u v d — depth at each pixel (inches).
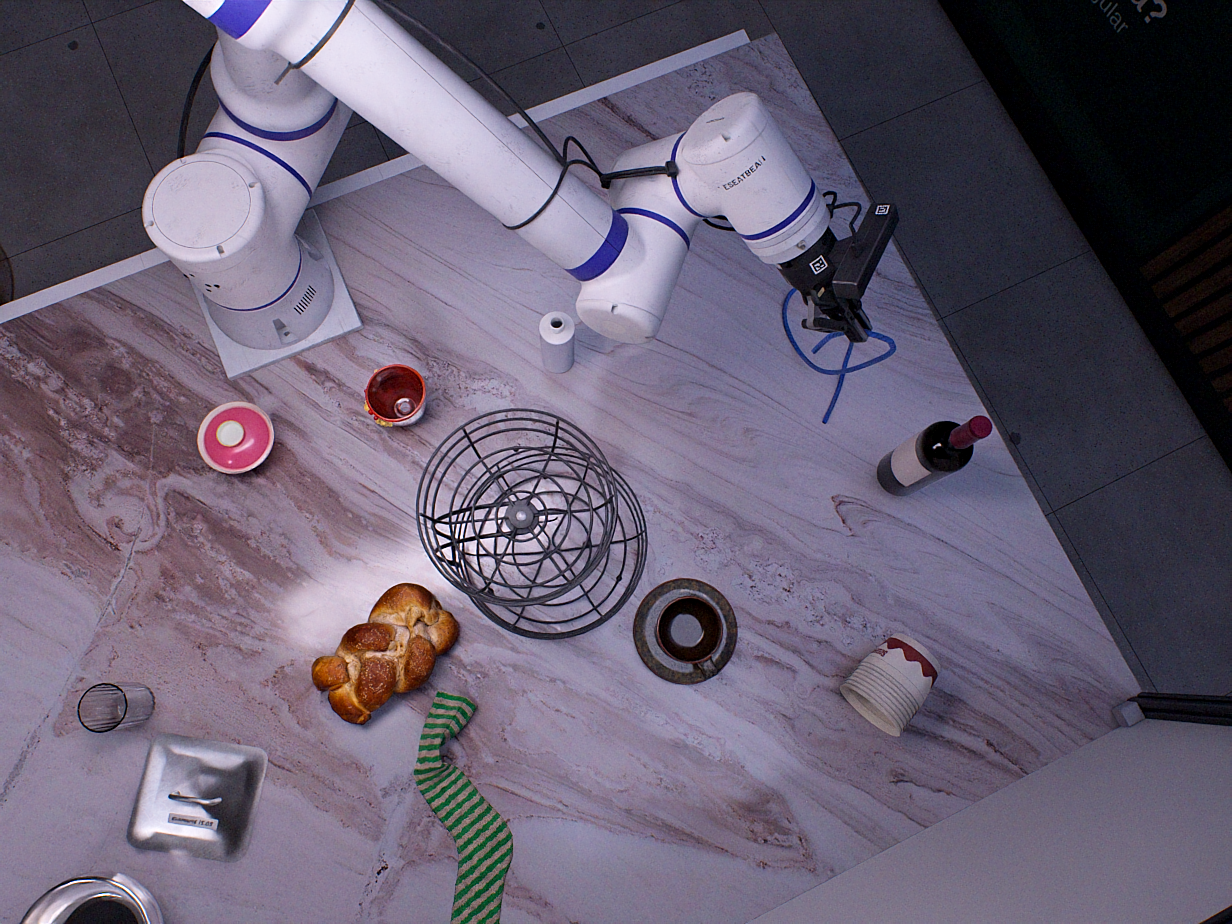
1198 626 92.90
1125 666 55.69
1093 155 96.19
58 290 57.62
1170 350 97.43
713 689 54.12
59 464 55.08
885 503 57.19
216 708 52.45
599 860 51.70
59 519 54.36
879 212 40.43
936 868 46.63
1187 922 32.00
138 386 56.39
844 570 56.11
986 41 103.40
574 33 104.49
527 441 56.89
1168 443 97.13
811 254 40.68
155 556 54.17
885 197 101.88
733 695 54.11
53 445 55.32
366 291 58.53
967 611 55.94
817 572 56.00
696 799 52.70
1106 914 34.94
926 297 99.44
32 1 101.83
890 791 53.35
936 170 102.97
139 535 54.39
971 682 55.00
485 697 53.35
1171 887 34.70
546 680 53.74
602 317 40.47
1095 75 91.12
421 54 32.20
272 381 56.90
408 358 57.68
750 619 55.15
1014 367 98.15
